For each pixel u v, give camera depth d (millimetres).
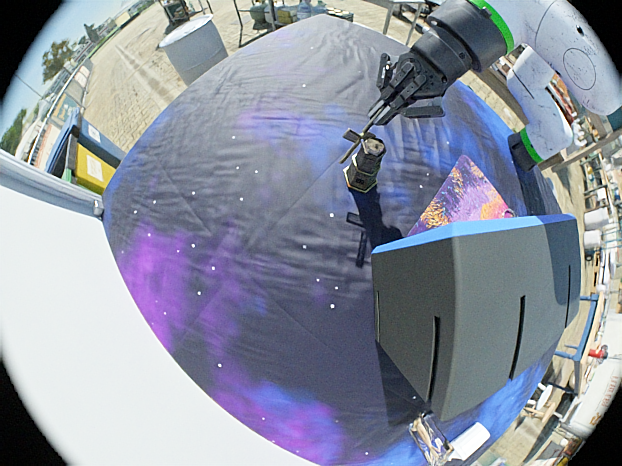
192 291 351
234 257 362
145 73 1657
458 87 449
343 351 329
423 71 168
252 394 311
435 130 409
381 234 366
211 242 368
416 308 174
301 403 308
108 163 914
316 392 313
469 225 123
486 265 111
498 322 103
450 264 121
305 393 313
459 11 72
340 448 277
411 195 379
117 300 290
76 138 467
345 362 325
